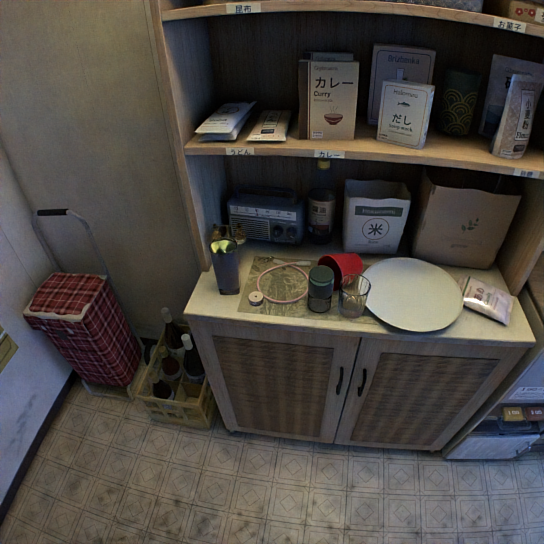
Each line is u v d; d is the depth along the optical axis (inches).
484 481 45.97
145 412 58.97
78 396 61.14
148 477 49.82
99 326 48.86
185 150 28.26
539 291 31.19
